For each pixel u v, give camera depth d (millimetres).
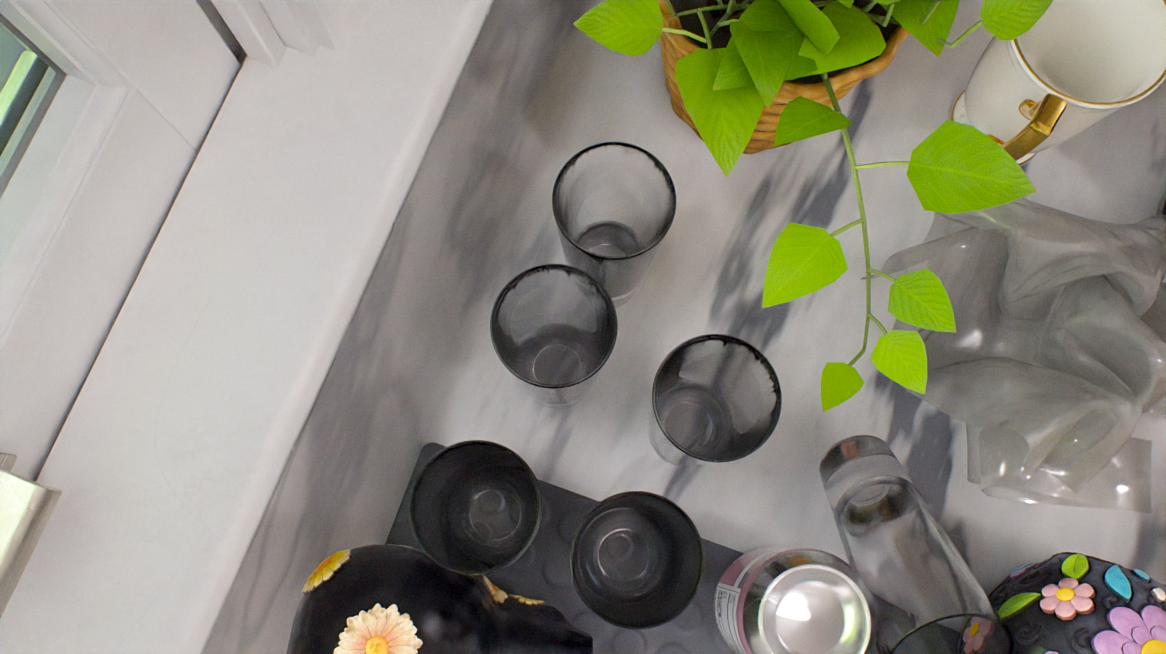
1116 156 624
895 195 619
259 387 402
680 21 504
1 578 351
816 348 599
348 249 414
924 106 630
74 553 389
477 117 629
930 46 462
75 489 394
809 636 460
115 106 363
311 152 423
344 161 422
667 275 608
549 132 627
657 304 605
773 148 625
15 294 349
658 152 624
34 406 381
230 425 399
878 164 464
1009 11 442
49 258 355
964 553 575
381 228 422
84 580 387
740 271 609
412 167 430
